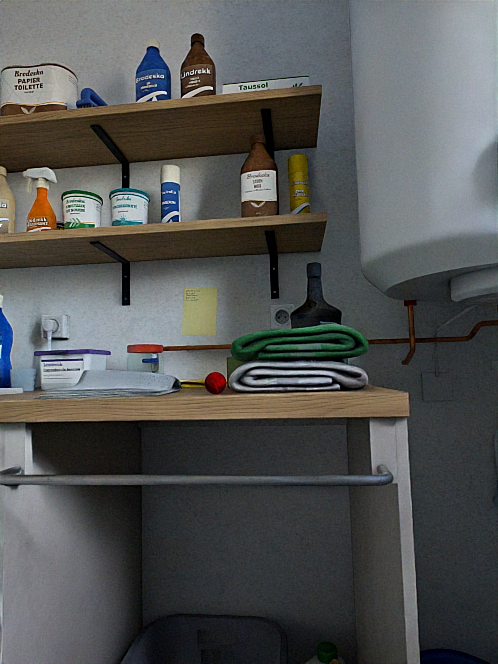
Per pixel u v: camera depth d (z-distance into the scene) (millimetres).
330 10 1300
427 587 1146
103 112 1081
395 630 649
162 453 1255
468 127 706
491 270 750
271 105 1061
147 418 630
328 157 1266
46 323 1257
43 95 1178
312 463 1205
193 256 1262
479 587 1132
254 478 555
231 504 1221
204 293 1276
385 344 1207
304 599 1179
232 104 1053
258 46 1318
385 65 829
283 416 607
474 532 1143
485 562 1135
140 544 1224
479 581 1133
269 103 1053
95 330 1308
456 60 722
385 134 828
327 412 601
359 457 964
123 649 1084
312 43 1299
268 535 1203
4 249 1146
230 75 1321
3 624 653
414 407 1185
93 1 1394
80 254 1211
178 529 1233
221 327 1264
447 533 1151
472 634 1125
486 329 1179
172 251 1205
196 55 1155
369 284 1225
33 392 981
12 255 1203
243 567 1204
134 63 1361
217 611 1203
